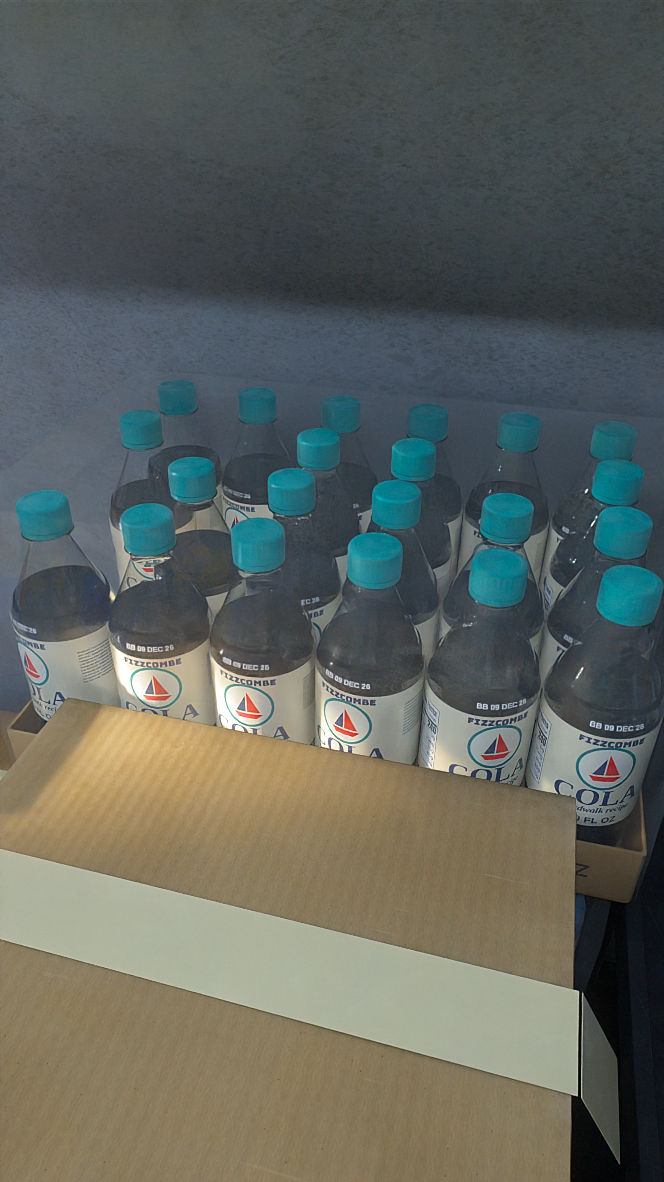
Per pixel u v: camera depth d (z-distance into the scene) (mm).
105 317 778
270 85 636
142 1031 367
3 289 789
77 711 543
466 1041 364
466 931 411
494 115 611
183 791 485
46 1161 324
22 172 721
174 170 689
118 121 678
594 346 684
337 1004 378
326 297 716
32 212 739
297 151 657
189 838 457
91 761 505
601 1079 375
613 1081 391
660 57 567
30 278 775
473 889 431
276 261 710
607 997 934
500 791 488
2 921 412
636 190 615
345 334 730
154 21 631
